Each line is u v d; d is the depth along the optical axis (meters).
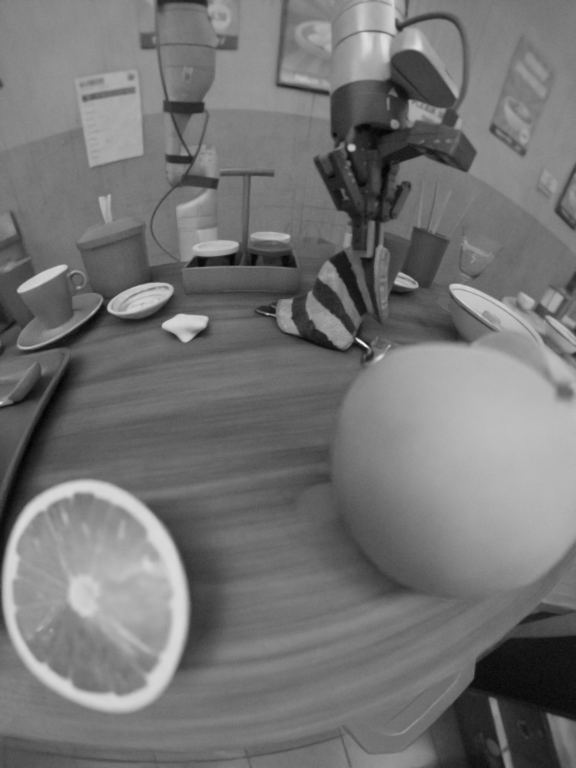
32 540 0.073
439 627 0.118
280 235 0.391
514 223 0.865
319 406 0.219
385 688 0.095
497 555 0.060
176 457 0.173
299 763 0.361
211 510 0.154
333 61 0.083
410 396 0.081
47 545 0.075
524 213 0.804
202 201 0.368
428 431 0.073
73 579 0.072
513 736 0.248
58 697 0.058
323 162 0.138
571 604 0.331
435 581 0.076
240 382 0.226
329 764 0.361
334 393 0.231
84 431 0.174
